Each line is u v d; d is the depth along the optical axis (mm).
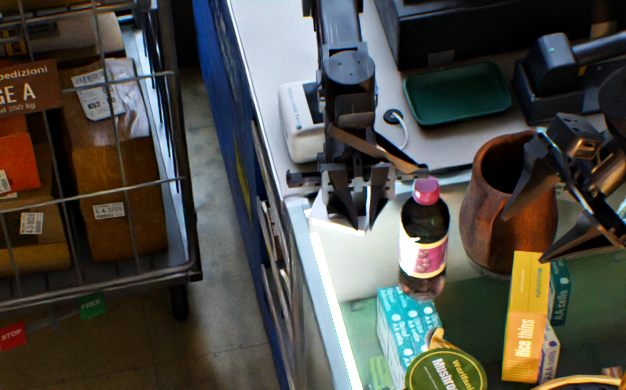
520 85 2414
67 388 3244
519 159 2189
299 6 2574
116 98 2984
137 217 3081
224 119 3250
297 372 2652
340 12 2168
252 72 2492
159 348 3294
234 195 3348
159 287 3175
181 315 3265
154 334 3315
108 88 2711
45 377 3262
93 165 2952
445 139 2396
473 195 2151
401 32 2413
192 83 3732
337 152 1992
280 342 2914
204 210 3506
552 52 2353
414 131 2408
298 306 2513
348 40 2132
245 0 2586
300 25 2548
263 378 3241
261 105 2450
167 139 3299
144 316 3343
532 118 2394
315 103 2349
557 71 2343
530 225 2143
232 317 3334
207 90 3556
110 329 3326
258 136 2710
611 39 2363
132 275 3106
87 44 3102
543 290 2039
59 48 3105
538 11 2438
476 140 2392
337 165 1986
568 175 1807
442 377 2020
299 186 2003
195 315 3340
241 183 3123
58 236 3090
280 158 2386
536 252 2179
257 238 3003
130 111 2967
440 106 2430
